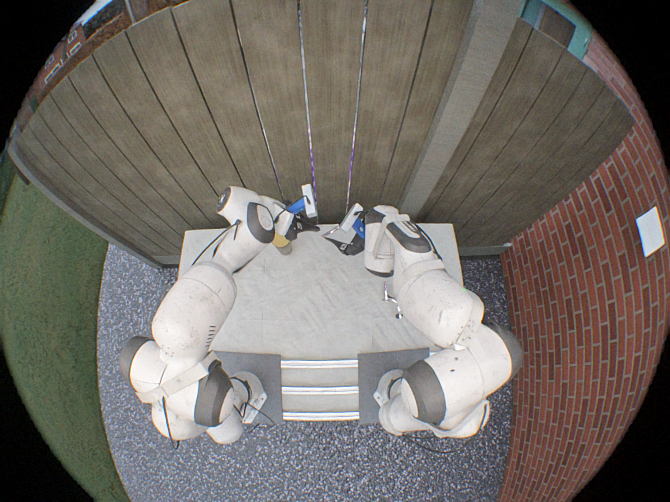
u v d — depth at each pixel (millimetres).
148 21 290
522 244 1656
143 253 1662
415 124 732
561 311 1189
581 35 406
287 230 694
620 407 395
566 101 487
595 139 585
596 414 602
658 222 340
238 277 1096
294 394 932
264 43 455
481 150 819
